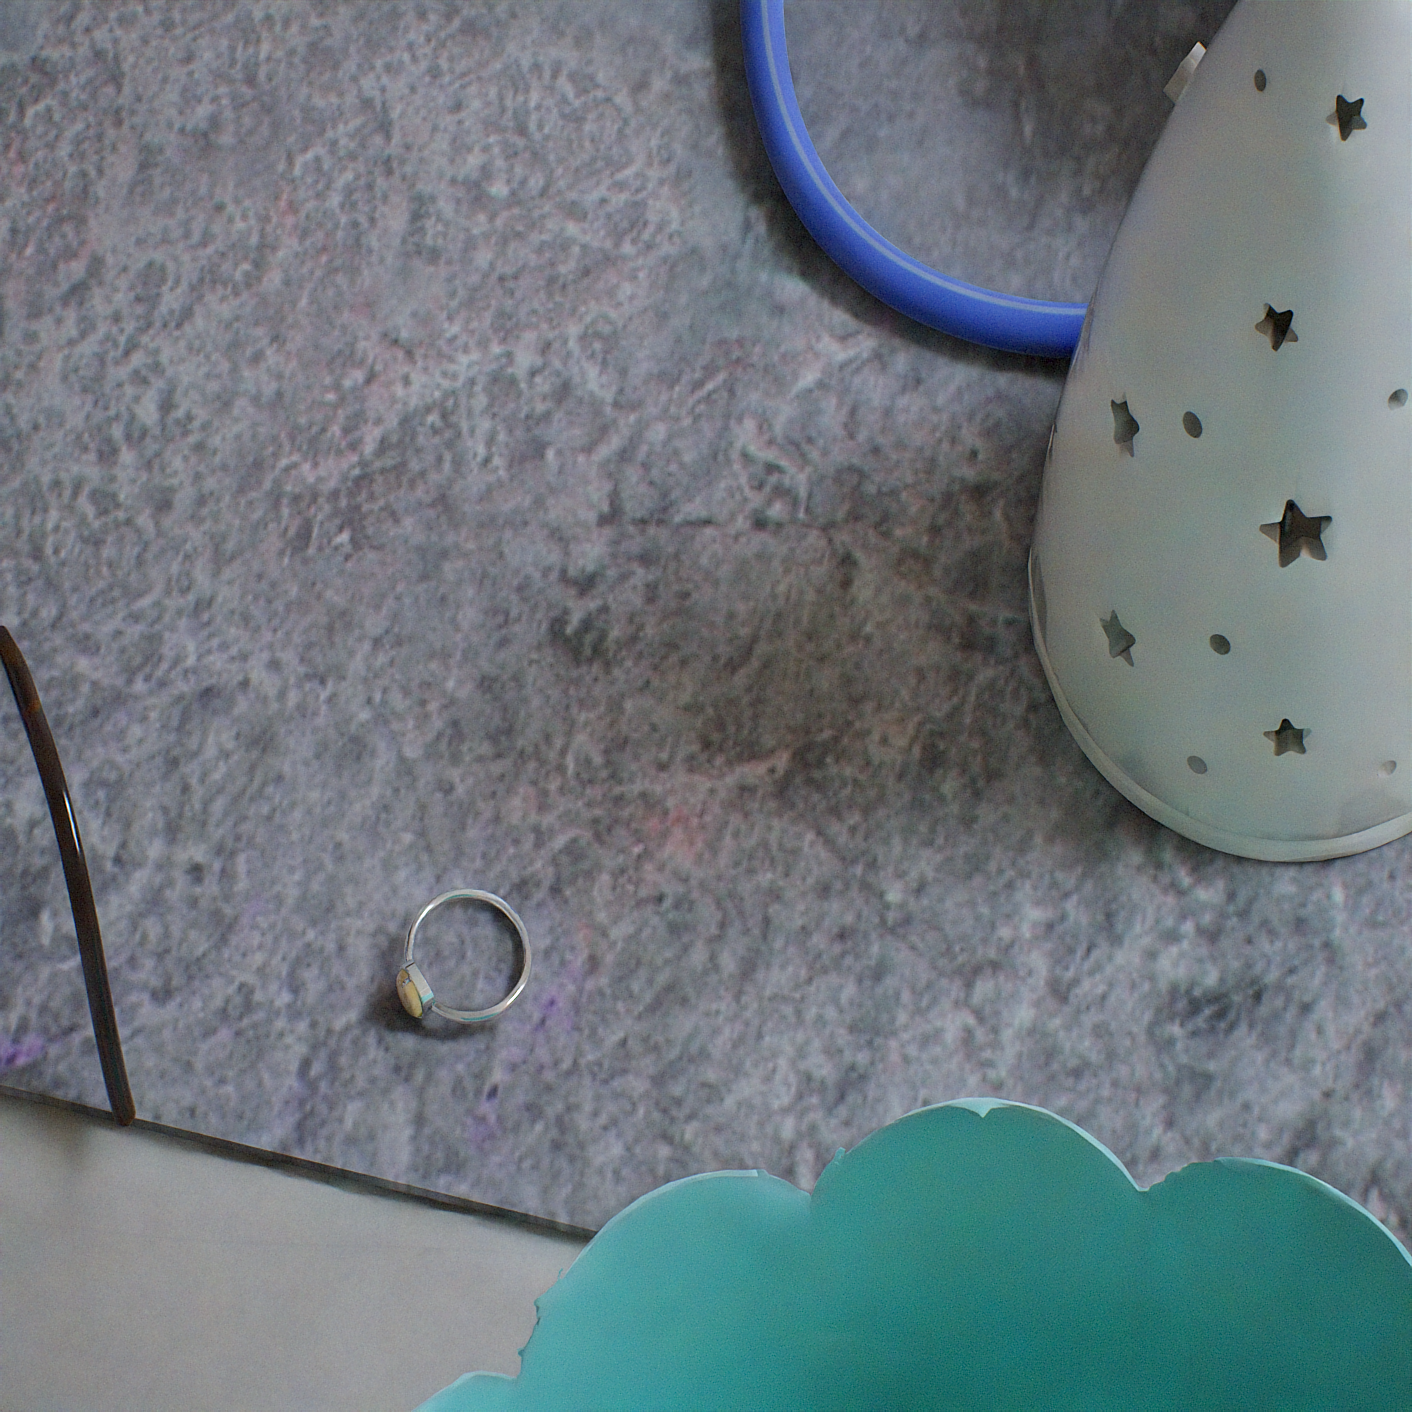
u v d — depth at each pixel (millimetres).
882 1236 513
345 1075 640
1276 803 639
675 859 655
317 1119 637
